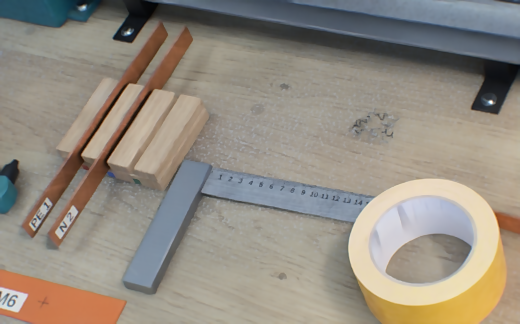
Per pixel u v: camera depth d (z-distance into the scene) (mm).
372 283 820
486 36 935
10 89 1144
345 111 996
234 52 1082
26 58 1166
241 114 1030
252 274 917
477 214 830
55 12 1165
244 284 914
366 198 928
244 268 923
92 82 1115
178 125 1006
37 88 1133
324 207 933
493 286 820
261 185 965
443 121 957
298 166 973
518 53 913
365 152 961
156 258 940
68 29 1175
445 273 866
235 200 970
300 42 1065
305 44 1061
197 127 1023
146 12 1143
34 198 1040
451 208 850
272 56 1064
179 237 957
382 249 870
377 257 858
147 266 938
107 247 979
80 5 1173
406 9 979
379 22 980
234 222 956
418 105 976
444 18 959
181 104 1022
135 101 1030
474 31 941
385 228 863
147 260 942
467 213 833
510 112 943
